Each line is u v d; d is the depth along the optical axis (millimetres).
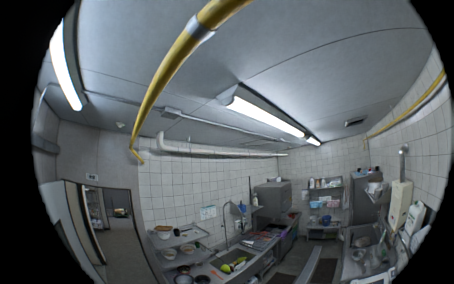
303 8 213
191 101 682
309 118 1092
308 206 2884
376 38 209
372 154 1890
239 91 589
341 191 2413
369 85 512
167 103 664
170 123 979
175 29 260
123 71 342
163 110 707
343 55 354
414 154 407
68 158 417
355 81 504
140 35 234
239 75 510
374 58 307
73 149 501
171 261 812
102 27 126
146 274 884
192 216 1489
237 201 2204
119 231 1961
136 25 195
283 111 913
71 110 372
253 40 339
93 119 631
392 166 918
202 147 1929
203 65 430
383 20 119
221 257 1425
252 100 673
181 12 212
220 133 1399
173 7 190
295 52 383
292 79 543
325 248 1787
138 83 442
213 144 2031
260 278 1342
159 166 1357
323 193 2715
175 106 713
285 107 846
